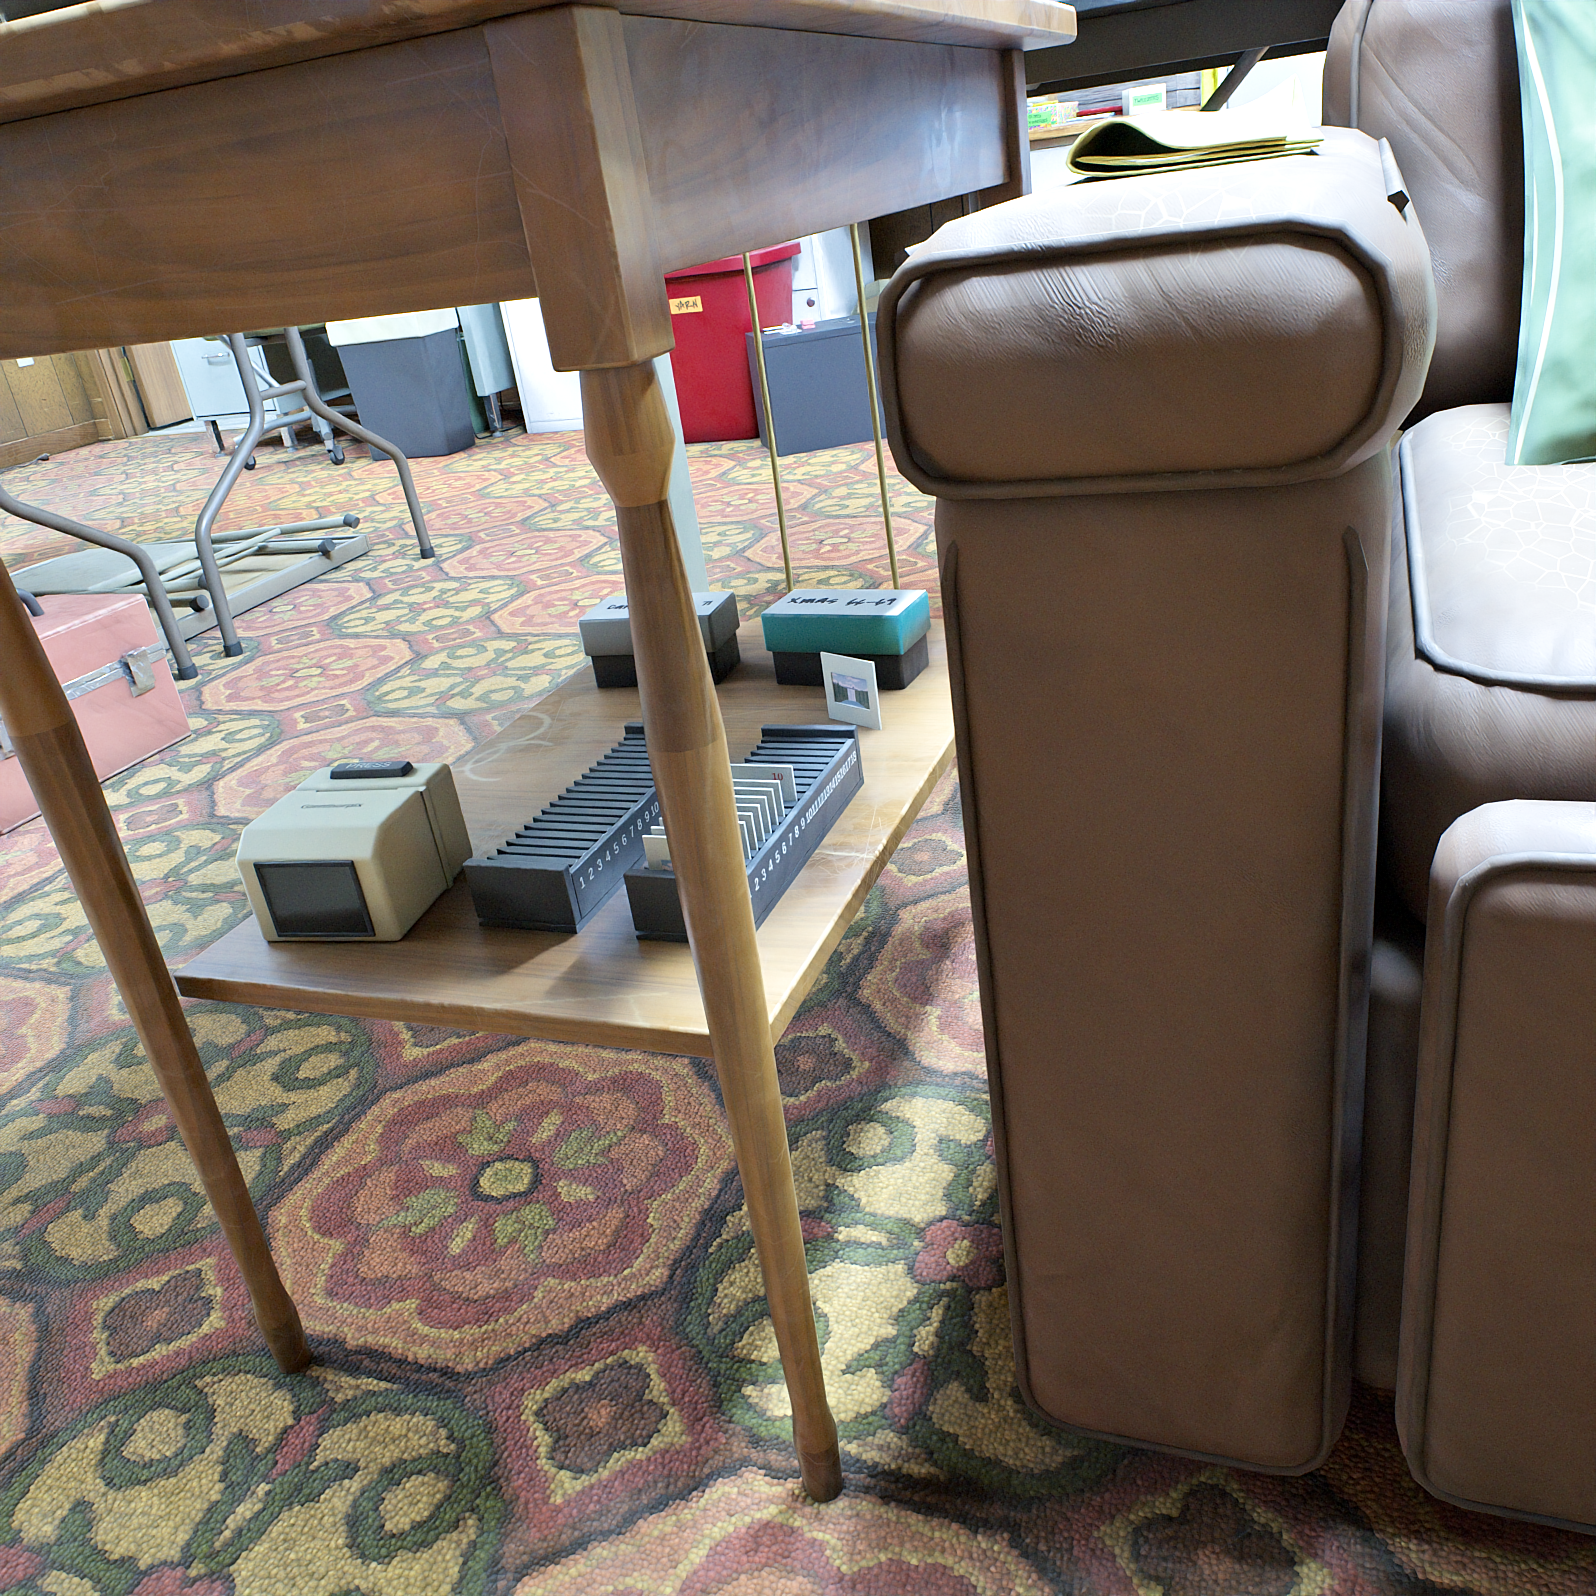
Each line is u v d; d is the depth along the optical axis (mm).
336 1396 829
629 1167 988
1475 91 785
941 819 1432
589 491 3292
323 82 468
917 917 1256
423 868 781
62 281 543
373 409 4082
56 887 1577
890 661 1001
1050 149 3400
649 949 713
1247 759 479
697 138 520
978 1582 668
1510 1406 513
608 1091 1075
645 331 471
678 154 506
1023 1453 730
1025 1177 602
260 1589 717
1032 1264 624
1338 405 407
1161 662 475
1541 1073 450
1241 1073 537
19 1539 766
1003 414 437
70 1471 804
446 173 467
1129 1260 599
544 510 3158
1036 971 550
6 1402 861
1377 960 540
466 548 2905
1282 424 412
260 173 492
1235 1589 648
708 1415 780
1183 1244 585
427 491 3583
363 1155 1042
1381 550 453
